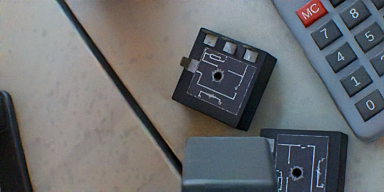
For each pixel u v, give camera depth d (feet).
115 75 1.488
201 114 1.317
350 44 1.143
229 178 0.633
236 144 0.706
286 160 1.149
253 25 1.295
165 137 1.349
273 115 1.243
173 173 1.324
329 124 1.186
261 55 1.208
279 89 1.246
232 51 1.239
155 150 1.353
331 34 1.153
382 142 1.132
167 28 1.391
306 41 1.181
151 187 1.343
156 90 1.377
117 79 1.477
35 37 1.572
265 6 1.290
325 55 1.162
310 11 1.176
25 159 1.521
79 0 1.524
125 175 1.378
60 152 1.472
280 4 1.213
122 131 1.400
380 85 1.109
